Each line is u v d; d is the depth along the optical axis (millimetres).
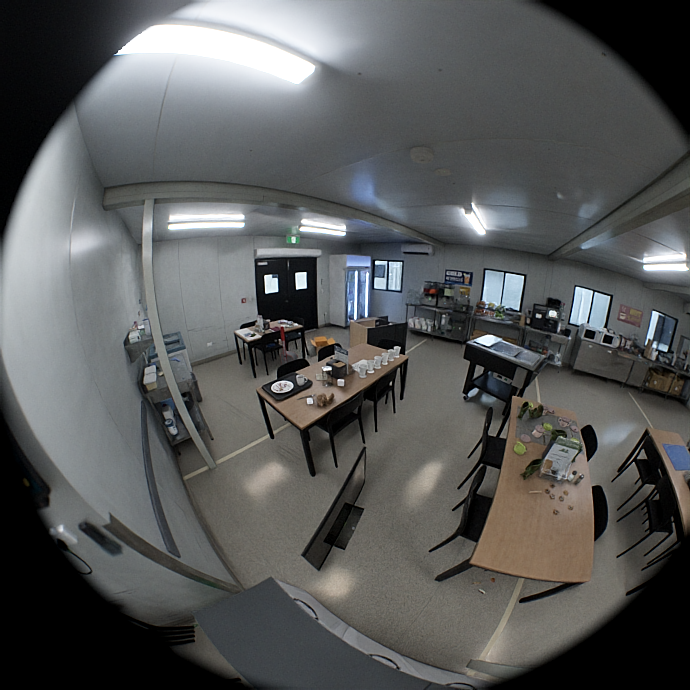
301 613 266
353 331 4015
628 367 2427
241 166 995
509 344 2851
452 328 5315
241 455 1843
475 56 189
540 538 512
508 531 633
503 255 4487
